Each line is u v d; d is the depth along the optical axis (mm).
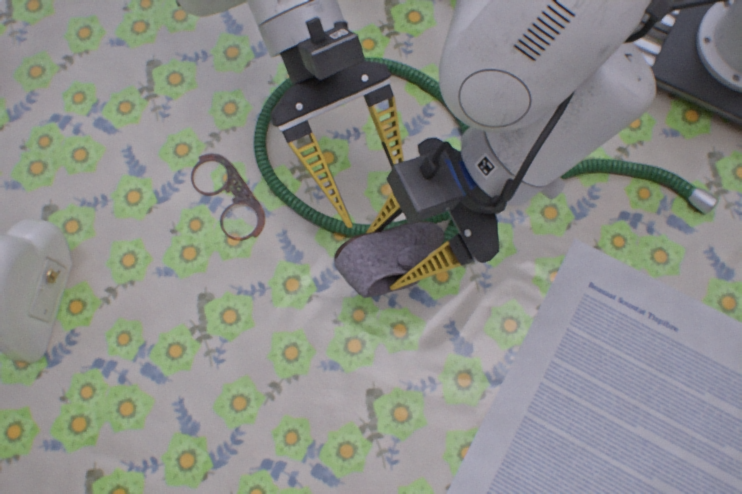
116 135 810
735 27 733
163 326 749
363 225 759
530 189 519
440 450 710
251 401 726
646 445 708
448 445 711
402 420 719
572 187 783
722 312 743
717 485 697
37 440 719
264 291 757
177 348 742
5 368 740
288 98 618
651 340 736
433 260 613
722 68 768
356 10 849
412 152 798
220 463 710
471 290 754
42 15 854
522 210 777
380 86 643
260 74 828
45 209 787
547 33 365
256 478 706
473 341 739
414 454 710
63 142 808
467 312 748
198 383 732
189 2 629
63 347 745
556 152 483
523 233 770
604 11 355
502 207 524
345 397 726
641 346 735
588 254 762
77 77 831
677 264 758
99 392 731
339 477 705
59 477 709
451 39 409
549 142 478
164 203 786
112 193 791
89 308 756
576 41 366
